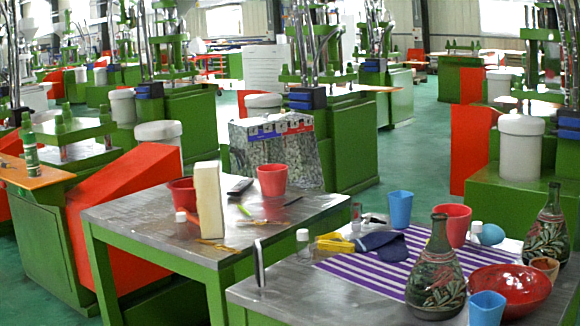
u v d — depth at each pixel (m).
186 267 1.526
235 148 3.200
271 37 16.963
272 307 1.168
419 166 5.092
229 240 1.552
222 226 1.560
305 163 3.428
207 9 19.295
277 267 1.361
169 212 1.816
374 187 4.564
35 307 2.804
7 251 3.616
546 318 0.987
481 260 1.290
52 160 2.723
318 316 1.115
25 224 2.901
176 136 3.224
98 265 1.906
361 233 1.535
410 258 1.347
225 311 1.467
